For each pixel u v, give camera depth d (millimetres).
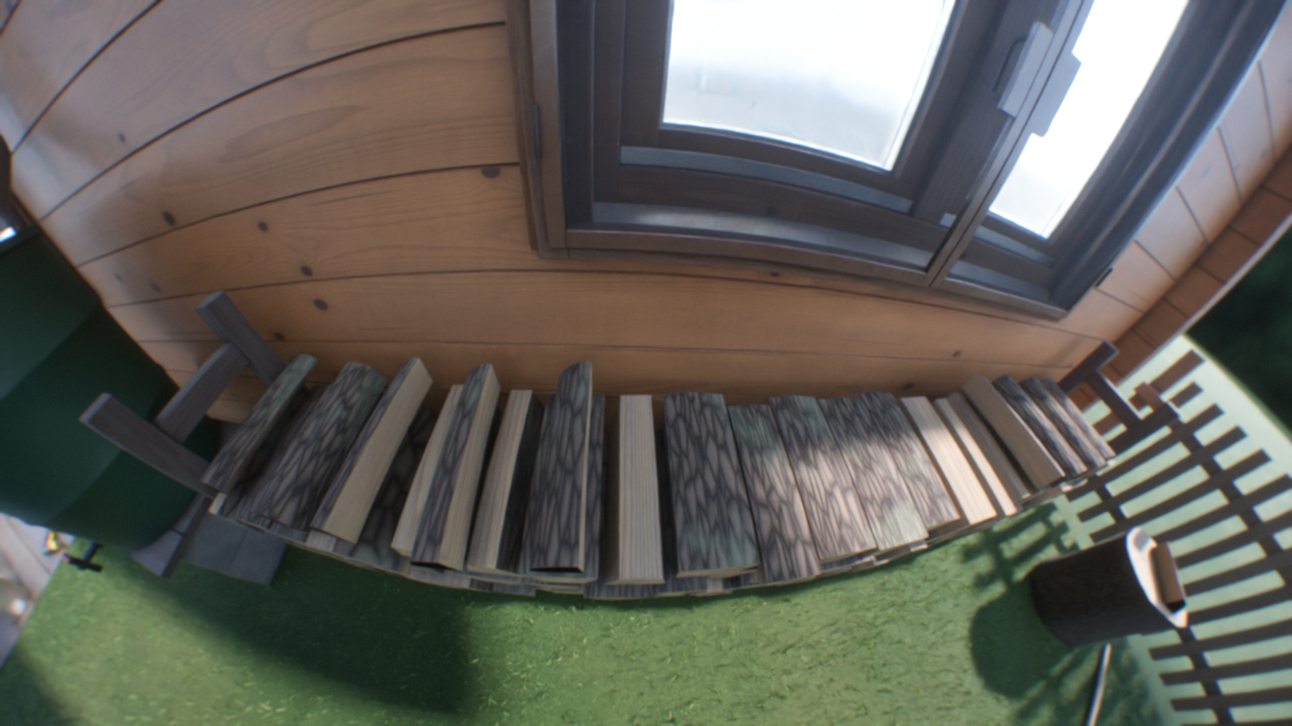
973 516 420
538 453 508
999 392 598
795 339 619
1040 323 566
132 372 331
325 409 436
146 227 292
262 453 432
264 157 289
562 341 614
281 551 702
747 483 490
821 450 530
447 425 524
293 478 345
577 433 439
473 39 250
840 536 416
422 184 372
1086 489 796
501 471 474
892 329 596
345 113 280
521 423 540
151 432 248
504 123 327
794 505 458
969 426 600
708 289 528
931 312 556
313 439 397
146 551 319
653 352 642
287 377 471
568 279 509
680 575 436
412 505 415
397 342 602
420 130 318
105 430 174
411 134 319
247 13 152
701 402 598
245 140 262
